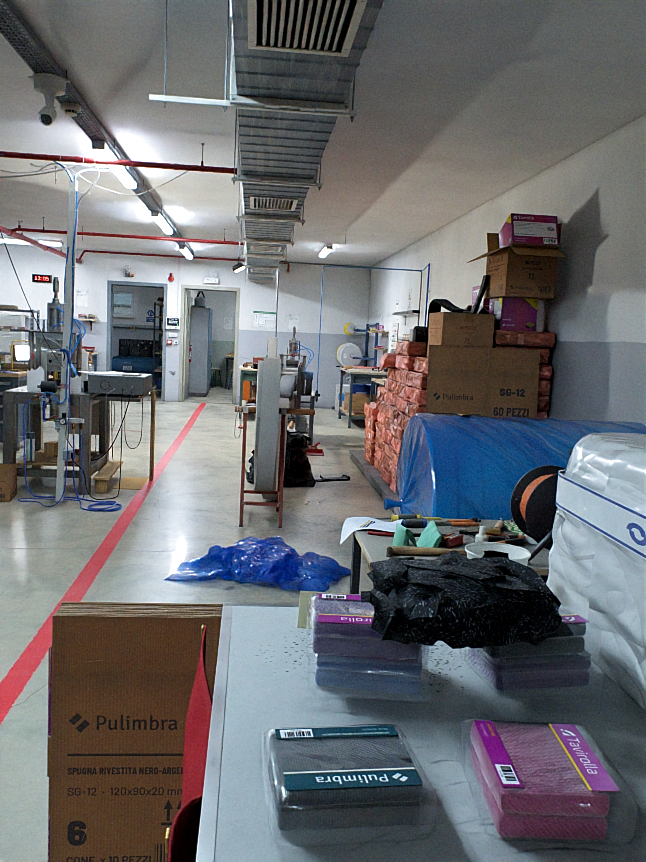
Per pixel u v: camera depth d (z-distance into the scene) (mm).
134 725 1647
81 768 1650
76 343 6473
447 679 941
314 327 14736
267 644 1019
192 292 17343
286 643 1025
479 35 3458
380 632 822
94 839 1673
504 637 811
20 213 9921
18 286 14190
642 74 3849
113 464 6984
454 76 4001
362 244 11317
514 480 3806
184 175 6914
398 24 3380
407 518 2726
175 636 1630
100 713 1638
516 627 813
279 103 3195
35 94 4699
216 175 6840
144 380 6344
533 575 912
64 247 14062
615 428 4130
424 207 7936
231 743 770
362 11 2287
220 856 605
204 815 653
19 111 5099
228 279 14488
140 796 1669
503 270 5463
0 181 7707
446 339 5525
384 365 6686
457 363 5537
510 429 4009
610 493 967
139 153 6135
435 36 3492
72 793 1655
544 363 5648
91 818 1666
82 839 1670
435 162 5927
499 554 983
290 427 8858
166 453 8572
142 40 3723
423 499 3895
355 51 2632
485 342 5554
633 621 881
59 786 1651
